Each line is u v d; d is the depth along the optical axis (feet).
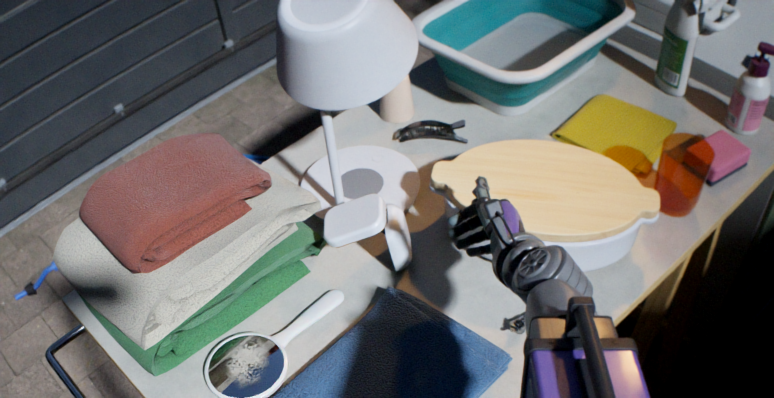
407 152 3.923
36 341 7.282
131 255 3.082
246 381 3.281
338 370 3.166
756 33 3.879
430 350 3.122
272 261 3.416
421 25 3.953
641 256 3.235
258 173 3.176
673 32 3.497
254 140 8.272
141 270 3.128
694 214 3.301
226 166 3.201
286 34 2.895
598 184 3.133
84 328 3.750
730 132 3.549
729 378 5.480
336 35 2.787
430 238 3.553
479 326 3.219
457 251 3.475
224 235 3.251
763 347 5.550
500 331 3.181
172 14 7.839
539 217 3.097
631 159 3.524
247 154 8.074
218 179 3.154
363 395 3.080
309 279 3.568
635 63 3.999
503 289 3.299
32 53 7.181
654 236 3.281
